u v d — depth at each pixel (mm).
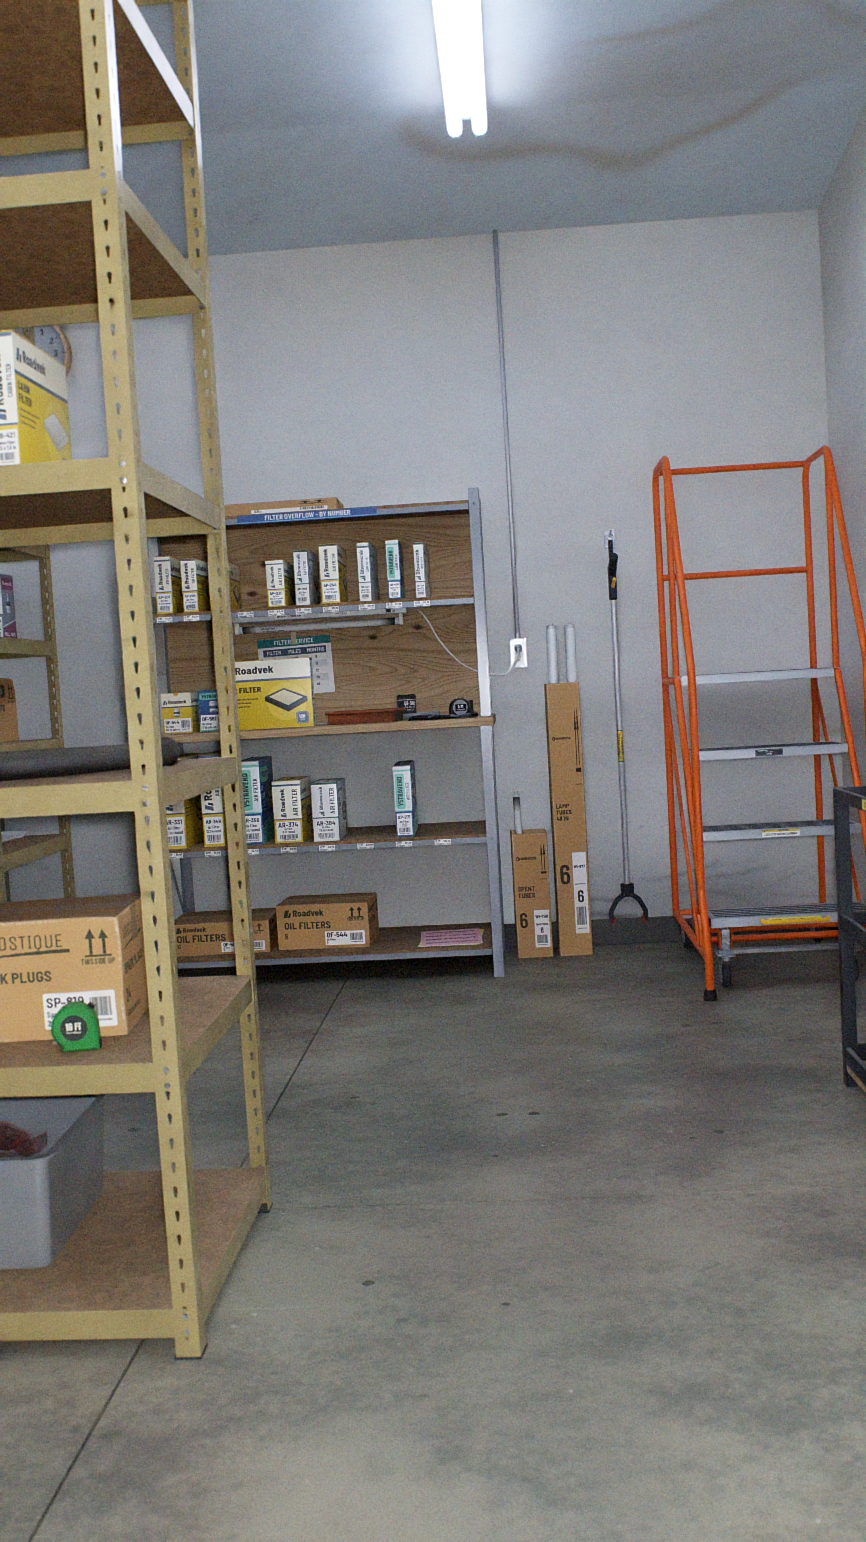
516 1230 2441
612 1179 2662
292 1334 2089
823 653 4886
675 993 4183
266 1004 4360
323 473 4945
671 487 4384
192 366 4945
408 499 4934
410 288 4881
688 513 4880
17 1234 2185
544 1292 2184
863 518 4421
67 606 5033
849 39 3697
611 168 4427
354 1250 2394
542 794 4980
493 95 3943
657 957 4731
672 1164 2724
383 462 4930
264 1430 1815
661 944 4954
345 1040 3852
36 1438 1824
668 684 4737
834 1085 3170
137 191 4419
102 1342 2095
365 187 4474
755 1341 1980
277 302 4912
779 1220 2413
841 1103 3037
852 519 4563
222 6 3332
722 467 4763
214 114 3959
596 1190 2610
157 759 1978
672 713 4932
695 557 4889
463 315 4877
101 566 5016
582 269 4842
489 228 4811
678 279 4825
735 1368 1906
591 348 4859
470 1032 3860
